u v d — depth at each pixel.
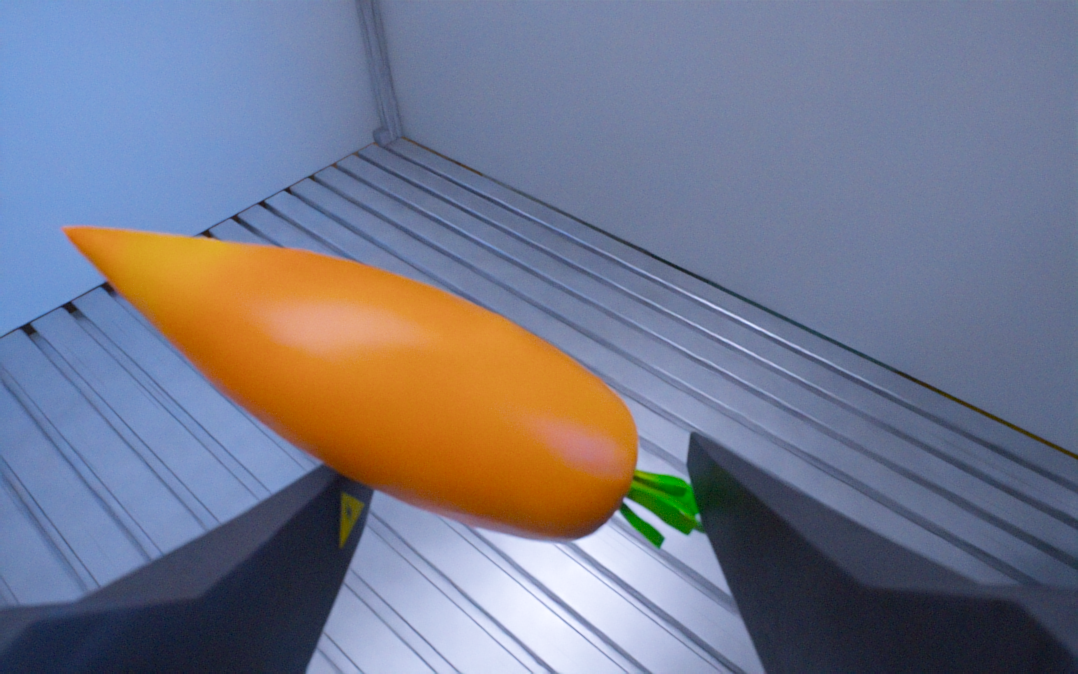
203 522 0.405
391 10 0.625
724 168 0.492
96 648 0.053
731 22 0.412
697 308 0.559
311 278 0.085
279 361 0.080
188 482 0.413
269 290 0.082
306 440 0.086
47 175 0.469
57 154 0.468
